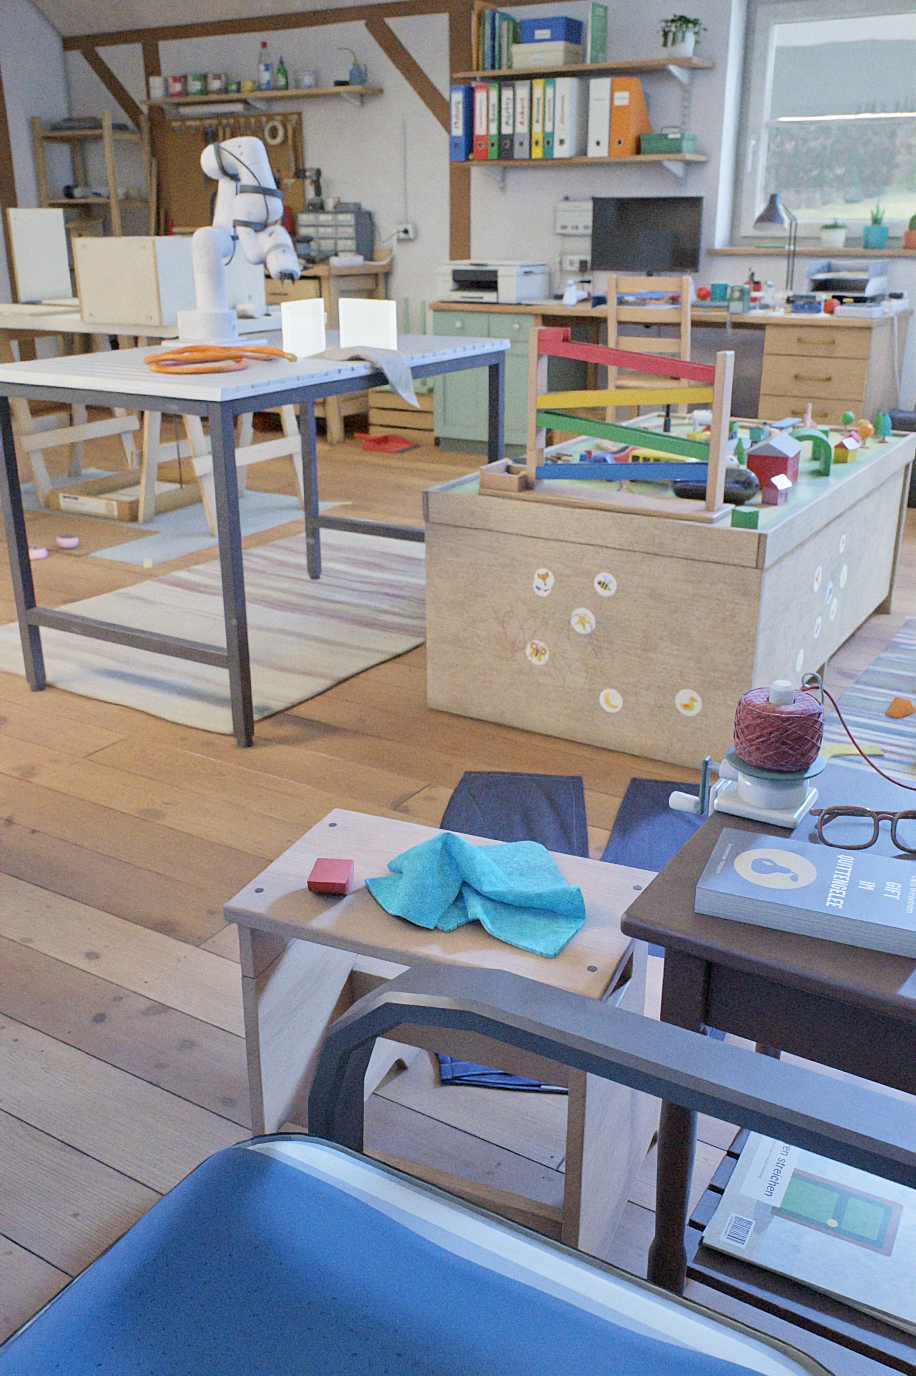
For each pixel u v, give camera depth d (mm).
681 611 2498
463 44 5851
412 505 4991
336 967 1423
